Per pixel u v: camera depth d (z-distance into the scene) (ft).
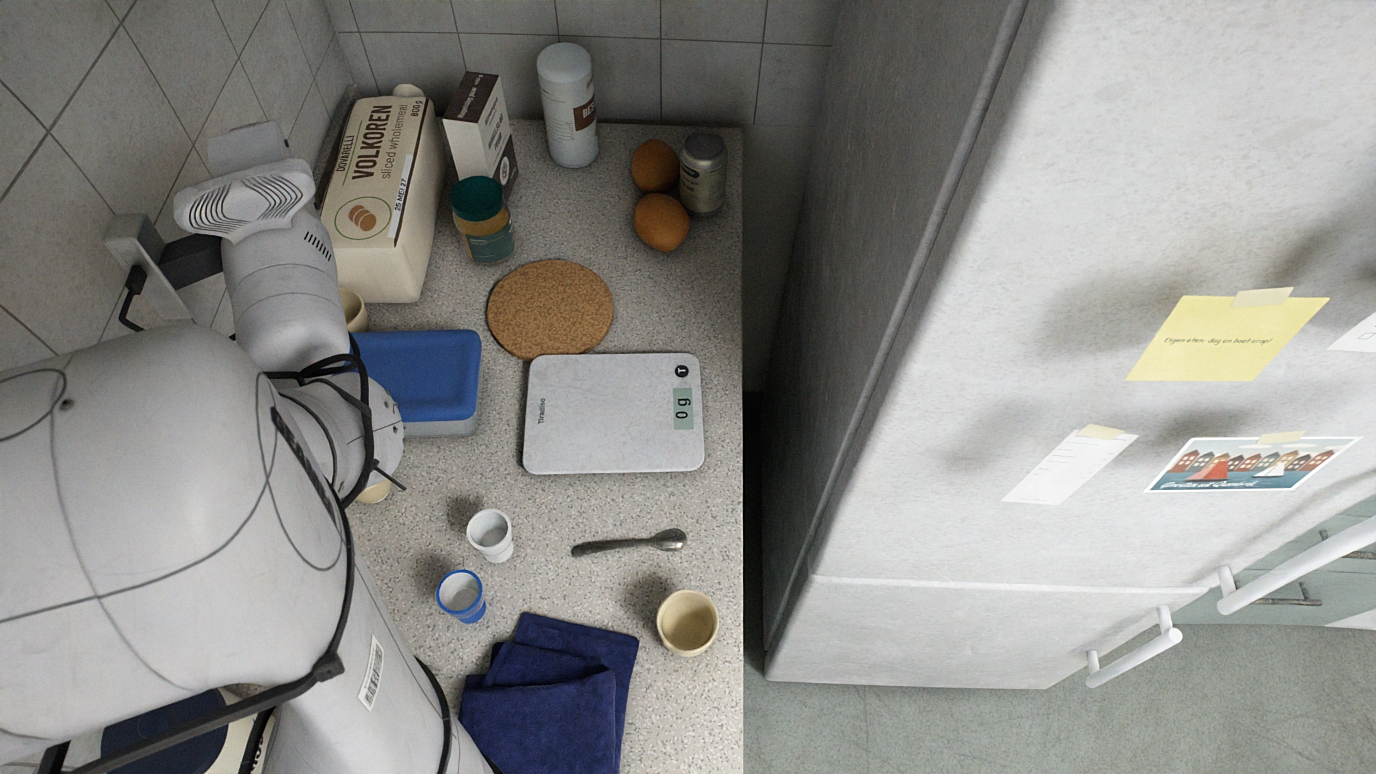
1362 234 1.804
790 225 5.043
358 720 0.772
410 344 3.327
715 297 3.758
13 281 2.096
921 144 2.248
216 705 2.326
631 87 4.225
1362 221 1.771
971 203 1.830
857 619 4.368
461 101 3.554
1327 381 2.310
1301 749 5.577
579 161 4.122
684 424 3.342
